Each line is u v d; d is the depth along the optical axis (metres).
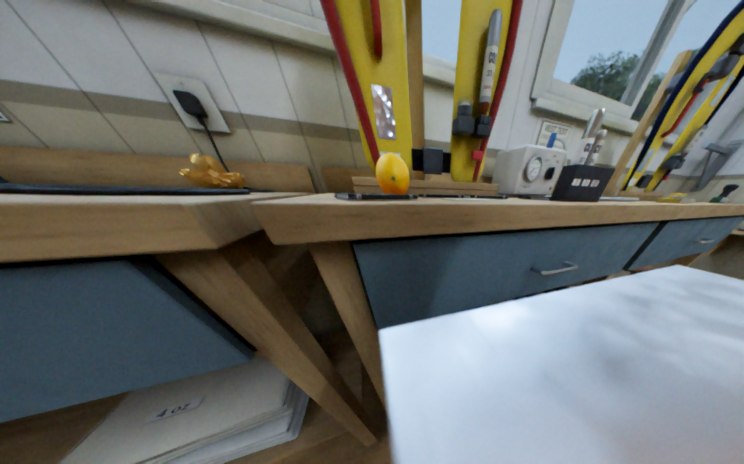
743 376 0.077
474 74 0.342
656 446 0.054
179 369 0.201
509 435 0.056
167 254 0.152
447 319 0.106
